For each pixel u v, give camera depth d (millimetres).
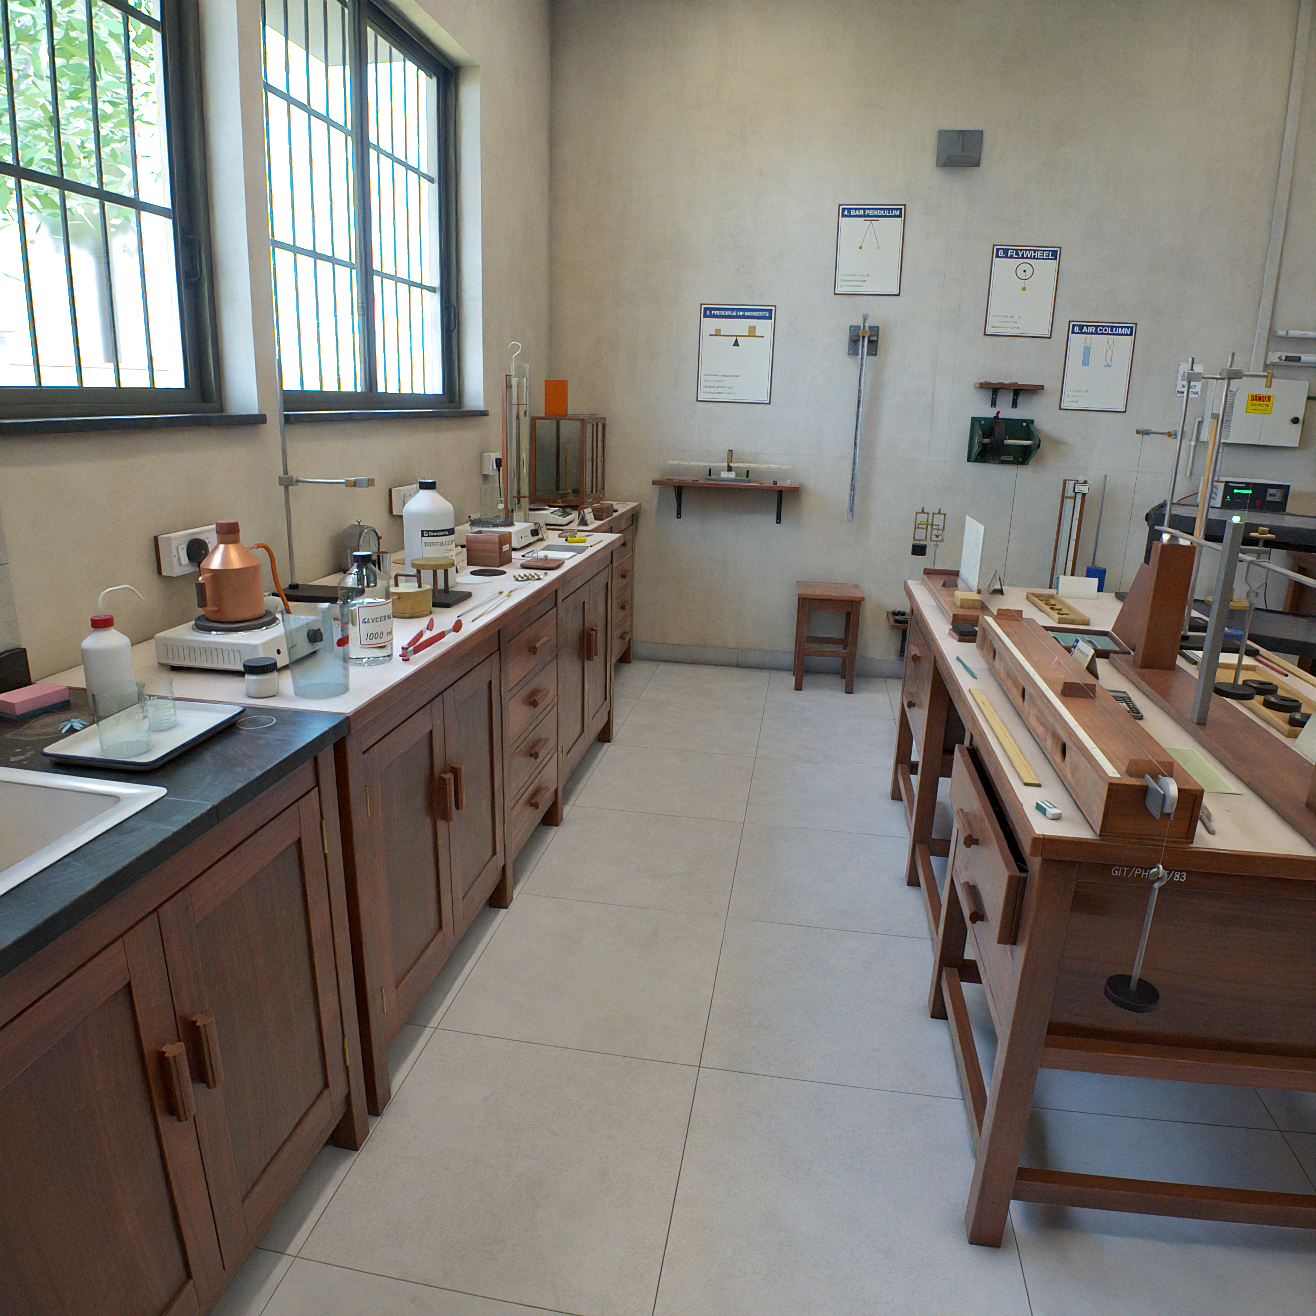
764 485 4309
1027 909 1322
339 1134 1631
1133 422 4202
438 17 2972
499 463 3774
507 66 3649
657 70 4141
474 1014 2037
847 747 3736
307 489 2449
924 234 4142
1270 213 3867
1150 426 4194
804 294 4302
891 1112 1775
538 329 4360
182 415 1899
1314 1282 1383
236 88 1996
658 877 2667
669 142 4218
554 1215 1521
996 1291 1389
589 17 4125
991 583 2965
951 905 1980
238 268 2108
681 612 4822
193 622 1732
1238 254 3935
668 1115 1757
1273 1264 1420
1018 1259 1446
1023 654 1838
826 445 4471
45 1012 896
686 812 3100
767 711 4150
